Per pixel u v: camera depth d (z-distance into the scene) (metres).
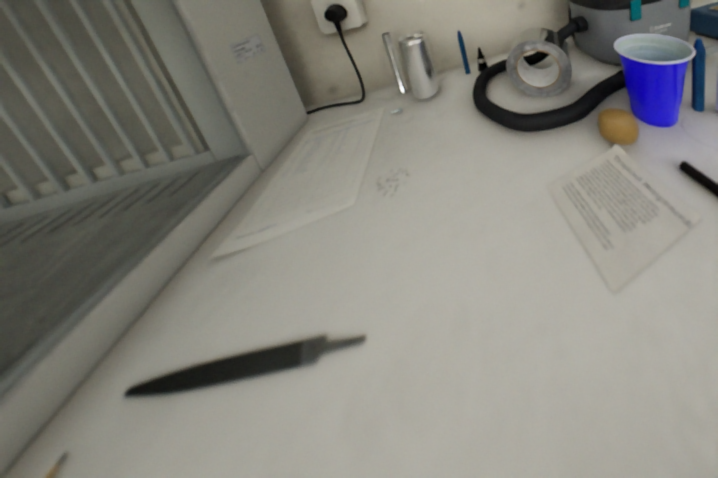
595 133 0.323
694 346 0.149
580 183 0.260
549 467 0.122
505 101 0.428
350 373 0.162
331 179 0.325
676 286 0.175
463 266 0.208
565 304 0.175
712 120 0.311
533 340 0.162
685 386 0.136
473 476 0.123
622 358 0.149
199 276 0.236
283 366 0.169
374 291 0.202
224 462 0.138
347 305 0.196
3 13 0.281
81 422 0.161
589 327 0.163
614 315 0.166
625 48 0.358
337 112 0.491
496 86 0.482
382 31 0.551
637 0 0.428
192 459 0.141
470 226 0.238
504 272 0.199
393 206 0.272
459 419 0.139
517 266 0.201
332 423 0.145
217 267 0.242
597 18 0.464
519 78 0.426
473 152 0.328
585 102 0.355
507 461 0.125
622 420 0.130
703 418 0.127
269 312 0.200
